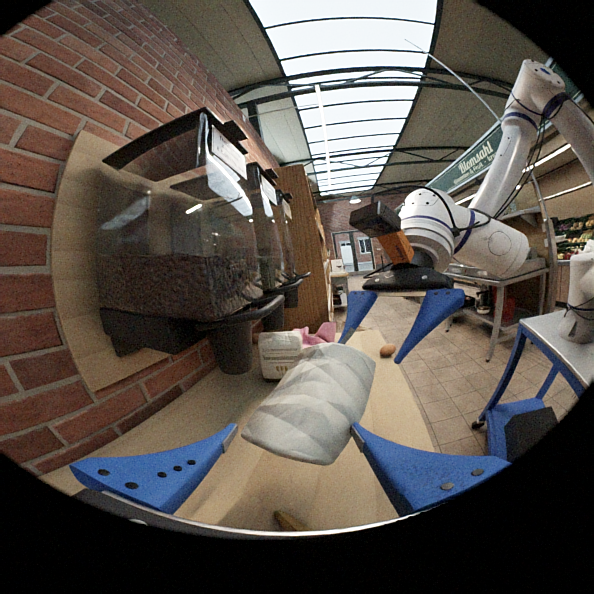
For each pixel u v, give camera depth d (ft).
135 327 0.715
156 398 0.976
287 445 0.172
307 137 12.346
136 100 1.200
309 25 3.118
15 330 0.401
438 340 4.394
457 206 0.725
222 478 0.301
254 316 0.639
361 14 2.035
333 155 14.983
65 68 0.443
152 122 1.435
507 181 0.723
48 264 0.672
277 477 0.316
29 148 0.510
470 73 3.271
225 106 3.167
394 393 0.886
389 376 1.123
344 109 9.005
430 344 4.336
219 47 4.264
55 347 0.564
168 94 1.598
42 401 0.309
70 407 0.420
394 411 0.695
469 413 1.148
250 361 0.791
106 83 0.838
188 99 1.974
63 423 0.305
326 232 27.718
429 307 0.461
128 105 1.127
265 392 1.196
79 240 0.831
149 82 1.282
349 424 0.220
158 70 1.354
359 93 7.403
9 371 0.263
